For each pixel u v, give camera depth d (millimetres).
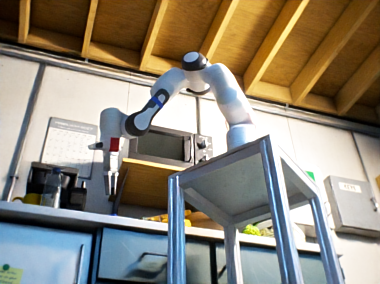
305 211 2596
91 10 2670
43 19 2944
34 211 1562
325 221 1443
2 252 1493
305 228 2579
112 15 2927
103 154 1773
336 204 2788
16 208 1547
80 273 1495
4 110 2538
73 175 1978
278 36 2878
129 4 2863
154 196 2349
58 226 1637
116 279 1525
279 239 1111
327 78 3409
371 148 3398
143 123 1740
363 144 3398
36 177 1928
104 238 1604
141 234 1661
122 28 3011
